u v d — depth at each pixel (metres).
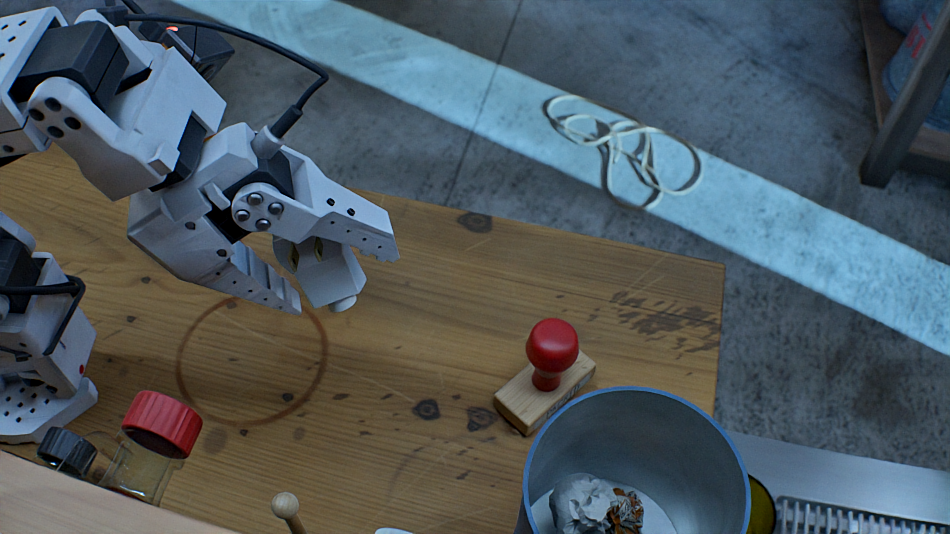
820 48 2.177
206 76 0.371
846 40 2.210
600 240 0.570
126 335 0.511
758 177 1.850
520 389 0.471
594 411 0.378
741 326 1.592
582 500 0.387
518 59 2.088
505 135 1.910
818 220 1.774
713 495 0.376
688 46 2.150
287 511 0.335
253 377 0.495
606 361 0.510
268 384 0.493
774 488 0.723
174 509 0.440
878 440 1.436
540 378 0.464
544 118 1.950
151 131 0.283
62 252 0.551
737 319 1.603
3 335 0.384
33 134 0.267
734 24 2.226
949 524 0.675
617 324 0.527
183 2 2.234
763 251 1.713
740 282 1.660
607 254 0.563
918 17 1.740
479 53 2.100
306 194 0.339
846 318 1.609
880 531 0.673
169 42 0.346
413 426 0.479
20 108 0.265
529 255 0.561
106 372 0.493
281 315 0.525
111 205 0.580
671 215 1.769
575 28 2.181
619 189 1.813
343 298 0.389
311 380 0.496
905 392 1.501
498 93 2.003
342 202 0.350
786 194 1.820
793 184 1.841
